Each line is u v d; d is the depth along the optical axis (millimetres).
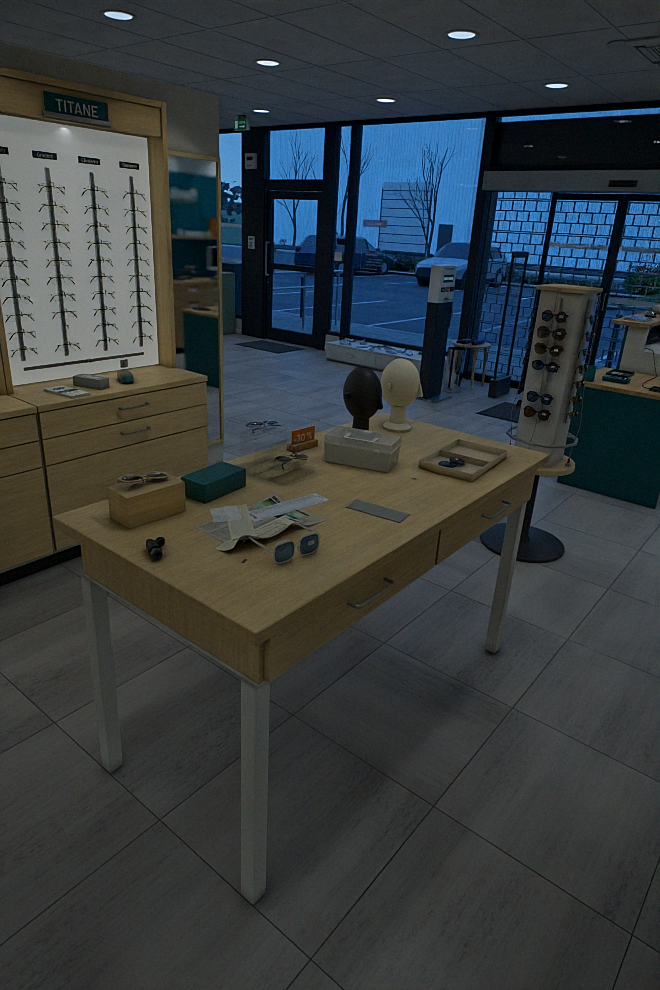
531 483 2409
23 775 2016
